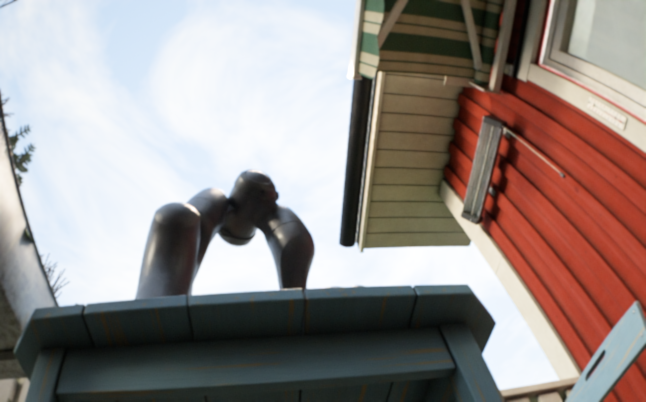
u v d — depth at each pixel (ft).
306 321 1.822
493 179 7.112
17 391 2.917
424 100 7.631
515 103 5.858
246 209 3.486
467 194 7.207
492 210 7.320
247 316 1.737
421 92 7.495
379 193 9.045
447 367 1.833
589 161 4.576
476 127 7.343
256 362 1.731
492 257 7.389
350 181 8.881
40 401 1.412
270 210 3.552
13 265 1.990
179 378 1.624
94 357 1.629
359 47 5.201
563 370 5.684
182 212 2.535
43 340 1.568
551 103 5.104
